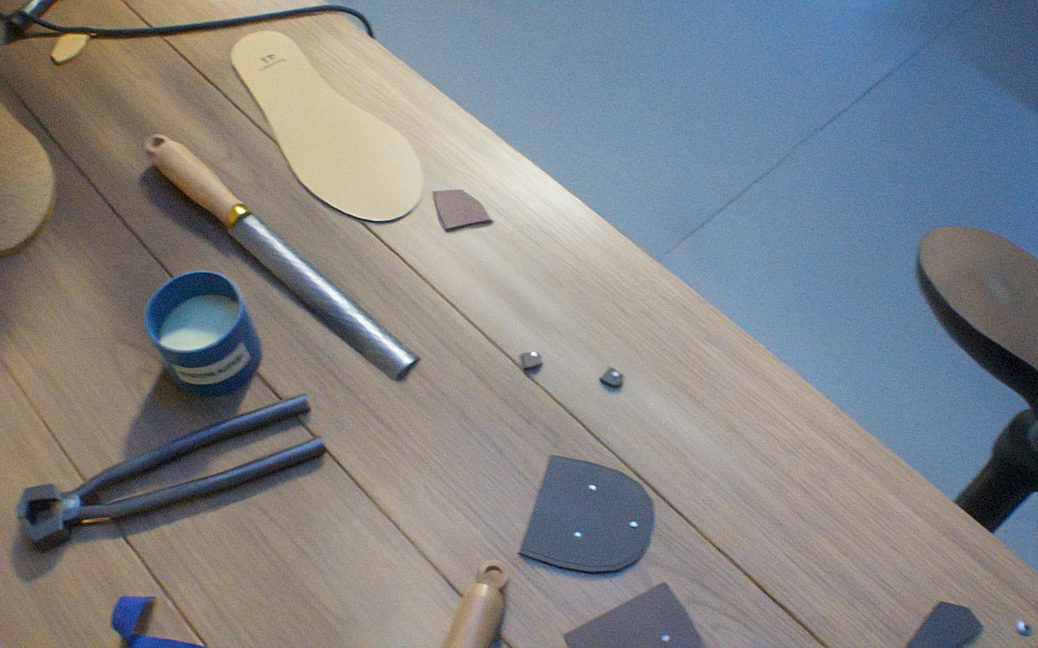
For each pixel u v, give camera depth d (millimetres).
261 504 662
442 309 746
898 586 626
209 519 656
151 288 758
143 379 714
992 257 829
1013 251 832
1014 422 890
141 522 654
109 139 845
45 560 639
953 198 1972
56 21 935
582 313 743
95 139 846
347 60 893
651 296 750
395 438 688
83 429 692
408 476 673
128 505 647
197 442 675
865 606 620
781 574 633
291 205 801
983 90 2143
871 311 1824
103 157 834
